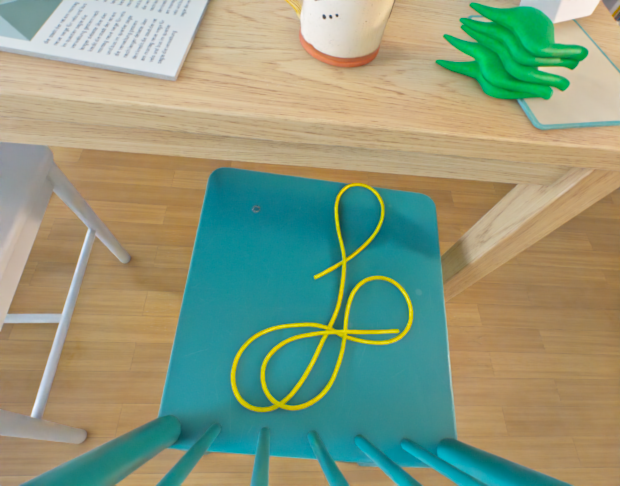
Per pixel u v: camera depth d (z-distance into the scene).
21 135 0.375
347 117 0.312
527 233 0.524
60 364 0.856
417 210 0.642
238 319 0.509
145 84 0.300
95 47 0.306
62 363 0.857
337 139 0.324
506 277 1.129
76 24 0.317
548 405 0.955
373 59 0.356
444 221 1.203
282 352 0.495
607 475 0.891
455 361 0.980
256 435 0.443
